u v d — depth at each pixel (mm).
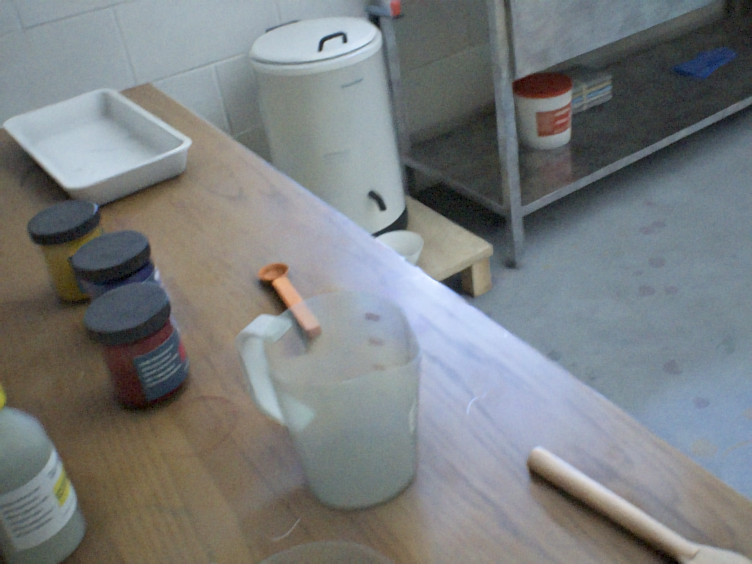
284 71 2077
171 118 1421
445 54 2845
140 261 841
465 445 689
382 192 2297
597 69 3300
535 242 2602
